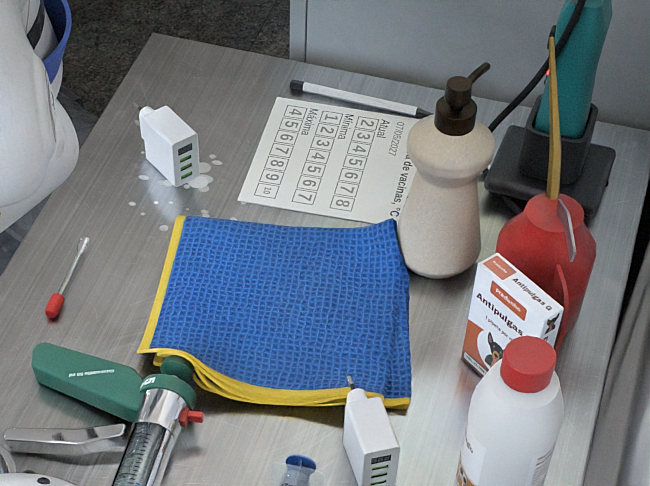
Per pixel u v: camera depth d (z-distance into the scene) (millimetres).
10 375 997
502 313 932
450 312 1041
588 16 986
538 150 1081
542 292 910
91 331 1025
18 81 491
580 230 953
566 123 1062
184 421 939
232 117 1186
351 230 1075
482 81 1313
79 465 945
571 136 1071
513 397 816
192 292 1039
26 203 740
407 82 1342
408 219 1031
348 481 939
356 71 1350
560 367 1007
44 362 975
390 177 1136
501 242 979
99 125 1178
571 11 989
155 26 2697
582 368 1006
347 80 1220
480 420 838
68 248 1081
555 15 1230
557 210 944
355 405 918
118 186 1128
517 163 1120
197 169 1129
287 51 2650
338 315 1025
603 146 1139
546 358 805
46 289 1052
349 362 995
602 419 1434
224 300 1034
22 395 985
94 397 959
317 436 963
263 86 1214
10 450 948
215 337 1009
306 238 1076
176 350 968
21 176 506
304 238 1077
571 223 913
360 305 1032
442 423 972
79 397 972
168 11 2729
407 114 1188
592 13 984
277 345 1005
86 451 938
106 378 960
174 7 2738
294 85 1206
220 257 1063
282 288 1043
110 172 1139
